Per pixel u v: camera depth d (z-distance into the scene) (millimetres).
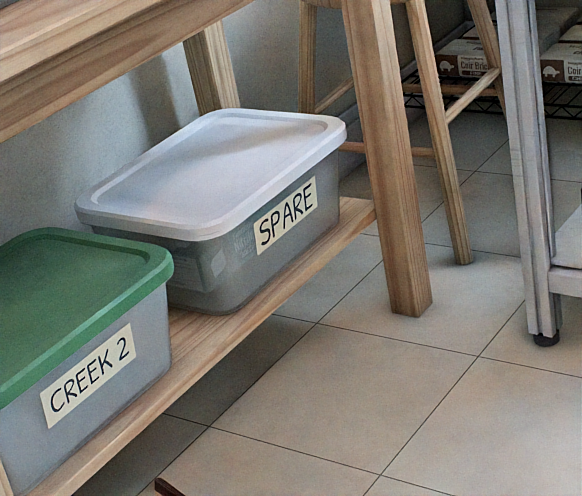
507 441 1616
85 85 1269
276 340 1957
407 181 1847
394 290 1939
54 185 1827
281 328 1988
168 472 1690
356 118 2512
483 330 1873
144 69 1960
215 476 1662
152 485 1670
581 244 1763
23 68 1130
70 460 1420
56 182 1829
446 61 2504
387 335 1910
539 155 1652
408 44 2667
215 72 1938
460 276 2037
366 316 1974
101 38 1280
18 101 1195
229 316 1660
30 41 1133
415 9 1941
